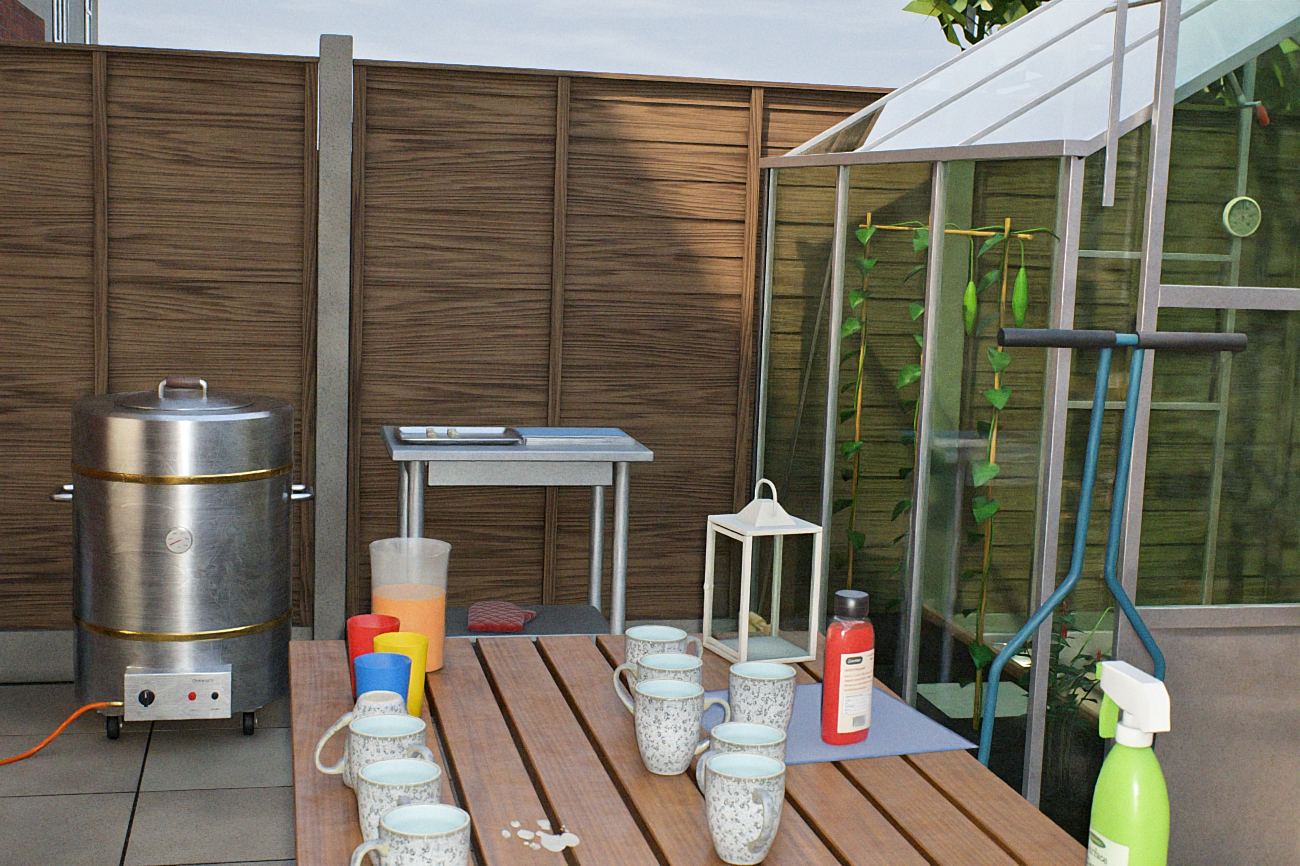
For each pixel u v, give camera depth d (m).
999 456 5.412
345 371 4.877
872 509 5.341
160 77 4.707
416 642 2.250
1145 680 1.538
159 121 4.722
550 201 4.985
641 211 5.047
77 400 4.776
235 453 4.247
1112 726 1.597
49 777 4.066
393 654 2.149
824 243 5.187
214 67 4.731
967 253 5.241
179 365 4.823
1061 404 3.142
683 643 2.294
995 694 2.794
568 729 2.207
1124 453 2.727
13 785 4.003
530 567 5.126
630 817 1.900
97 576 4.267
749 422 5.214
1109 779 1.554
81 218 4.710
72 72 4.649
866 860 1.800
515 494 5.087
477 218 4.949
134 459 4.183
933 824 1.914
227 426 4.224
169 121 4.728
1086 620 5.539
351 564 4.986
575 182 4.996
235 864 3.587
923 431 3.781
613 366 5.098
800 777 2.055
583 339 5.067
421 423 4.994
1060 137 5.159
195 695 4.217
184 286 4.796
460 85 4.882
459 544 5.068
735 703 2.127
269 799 3.976
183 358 4.824
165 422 4.168
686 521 5.216
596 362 5.082
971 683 4.461
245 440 4.263
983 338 5.348
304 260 4.836
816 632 2.582
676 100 5.024
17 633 4.808
